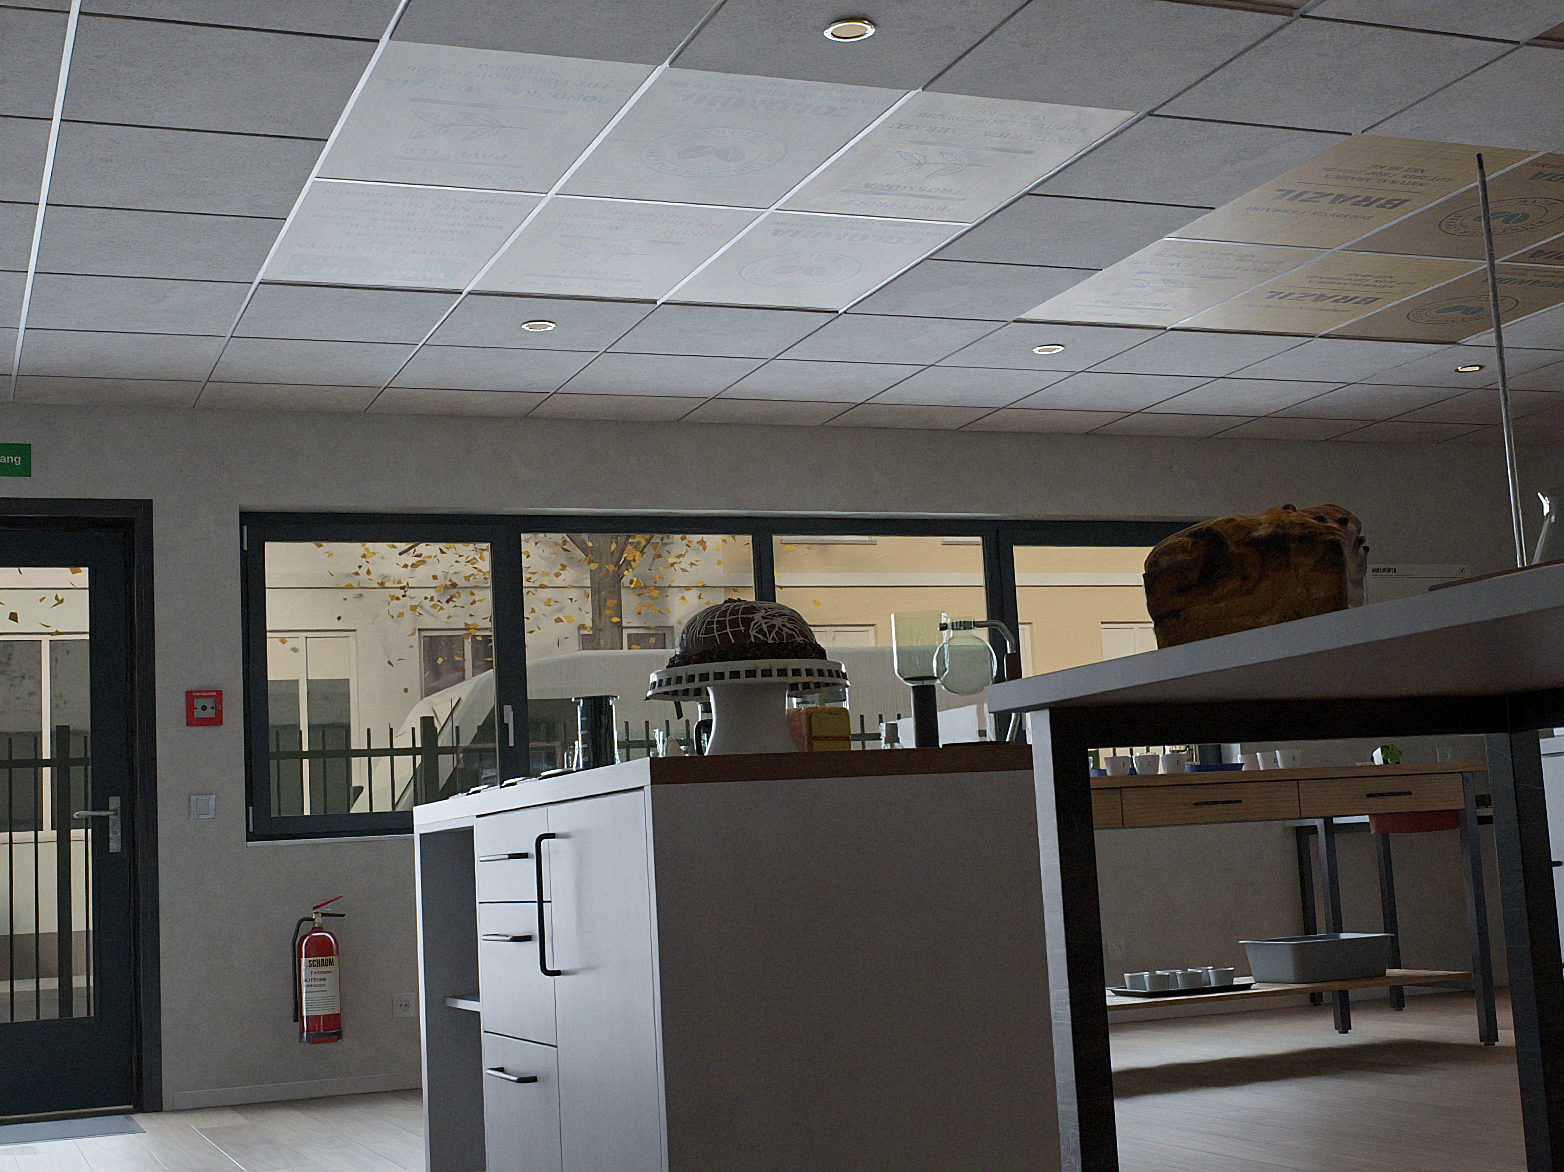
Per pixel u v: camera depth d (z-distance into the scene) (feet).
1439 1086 19.726
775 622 10.677
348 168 17.252
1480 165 5.564
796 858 10.157
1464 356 26.317
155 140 16.262
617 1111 10.412
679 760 10.007
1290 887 30.145
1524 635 5.020
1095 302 22.850
